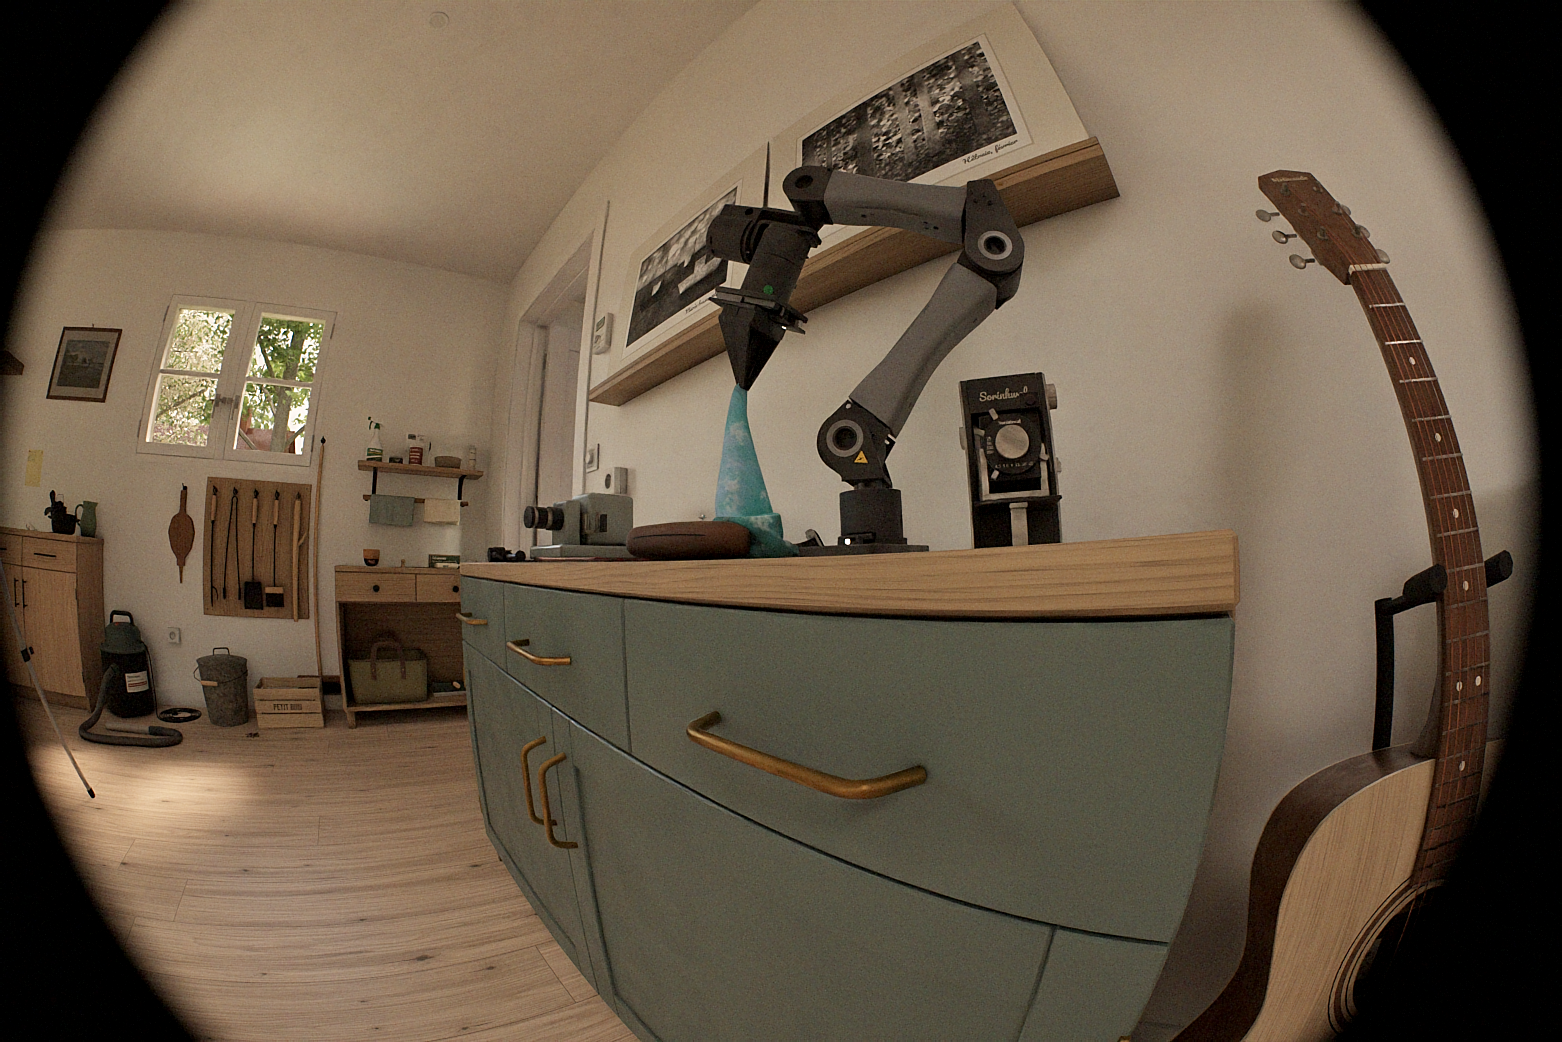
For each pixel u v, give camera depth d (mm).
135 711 874
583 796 521
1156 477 471
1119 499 504
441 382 2462
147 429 1199
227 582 1522
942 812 209
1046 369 576
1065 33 488
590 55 1259
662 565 392
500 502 2315
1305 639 319
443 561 2286
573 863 544
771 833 292
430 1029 390
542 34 1119
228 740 1128
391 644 1882
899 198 503
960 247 659
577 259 1910
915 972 205
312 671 1811
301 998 311
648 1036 416
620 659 440
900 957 209
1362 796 116
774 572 302
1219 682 130
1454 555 102
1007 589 199
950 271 479
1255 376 377
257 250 1611
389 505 2160
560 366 2498
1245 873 303
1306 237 224
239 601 1560
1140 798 144
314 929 498
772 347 614
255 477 1689
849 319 820
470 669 973
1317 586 315
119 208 734
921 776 216
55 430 686
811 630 280
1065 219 544
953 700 214
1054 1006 140
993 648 202
